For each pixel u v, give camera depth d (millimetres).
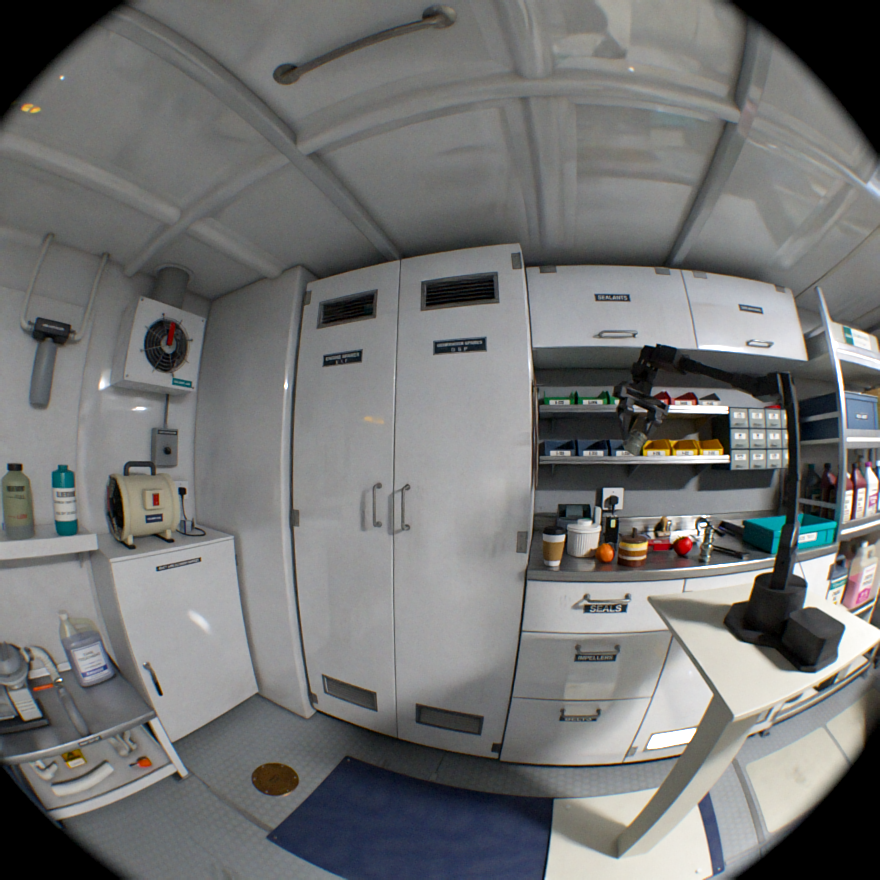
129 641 645
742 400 989
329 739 971
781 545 307
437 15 214
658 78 245
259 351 1192
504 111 472
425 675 932
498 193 774
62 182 294
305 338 1138
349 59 325
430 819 583
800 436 860
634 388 687
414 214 894
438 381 961
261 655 1158
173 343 1007
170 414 1199
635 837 268
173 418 1215
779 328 707
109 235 644
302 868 294
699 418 1030
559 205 759
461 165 670
